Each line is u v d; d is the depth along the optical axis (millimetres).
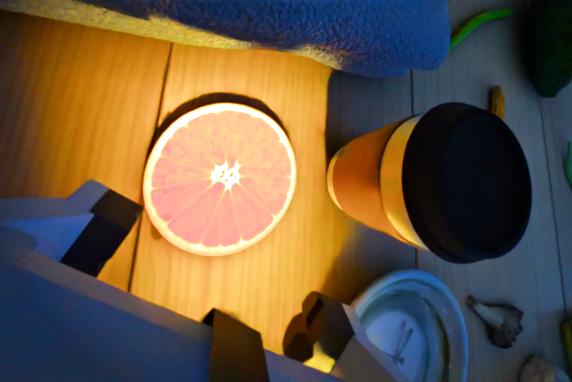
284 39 160
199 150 181
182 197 171
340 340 93
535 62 342
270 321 182
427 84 284
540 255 302
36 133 153
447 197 128
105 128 167
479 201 139
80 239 72
